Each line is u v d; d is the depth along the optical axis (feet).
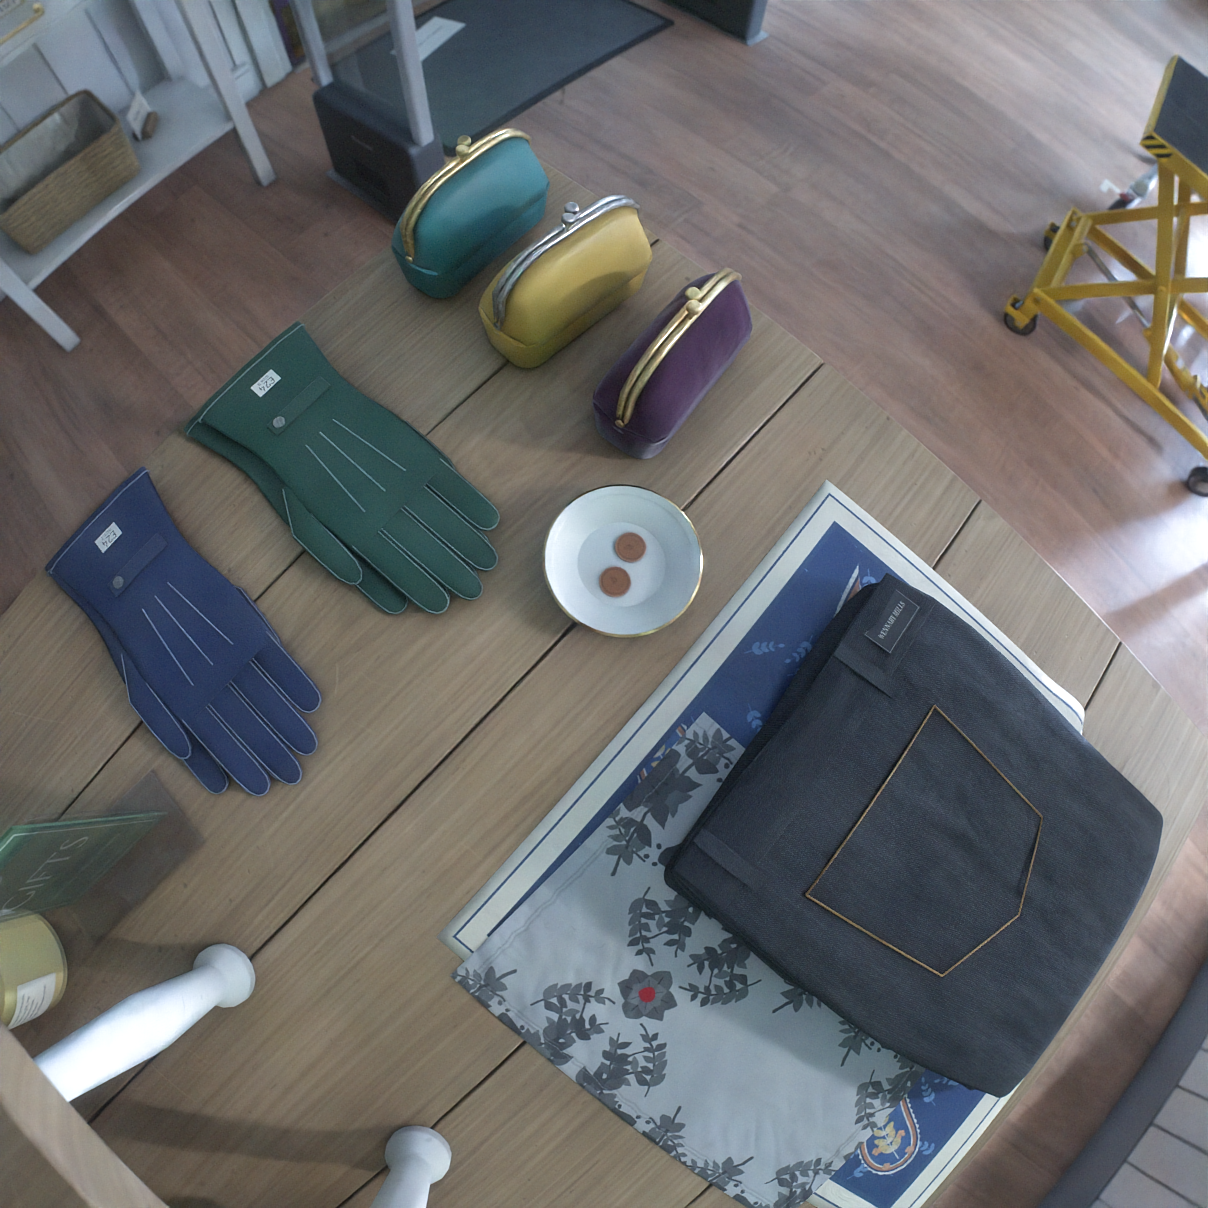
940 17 5.896
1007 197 5.147
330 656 1.419
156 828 1.309
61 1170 0.463
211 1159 1.129
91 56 3.681
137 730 1.358
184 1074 1.178
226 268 4.596
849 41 5.599
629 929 1.307
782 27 5.586
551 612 1.461
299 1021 1.230
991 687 1.321
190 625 1.377
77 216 3.833
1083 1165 3.174
